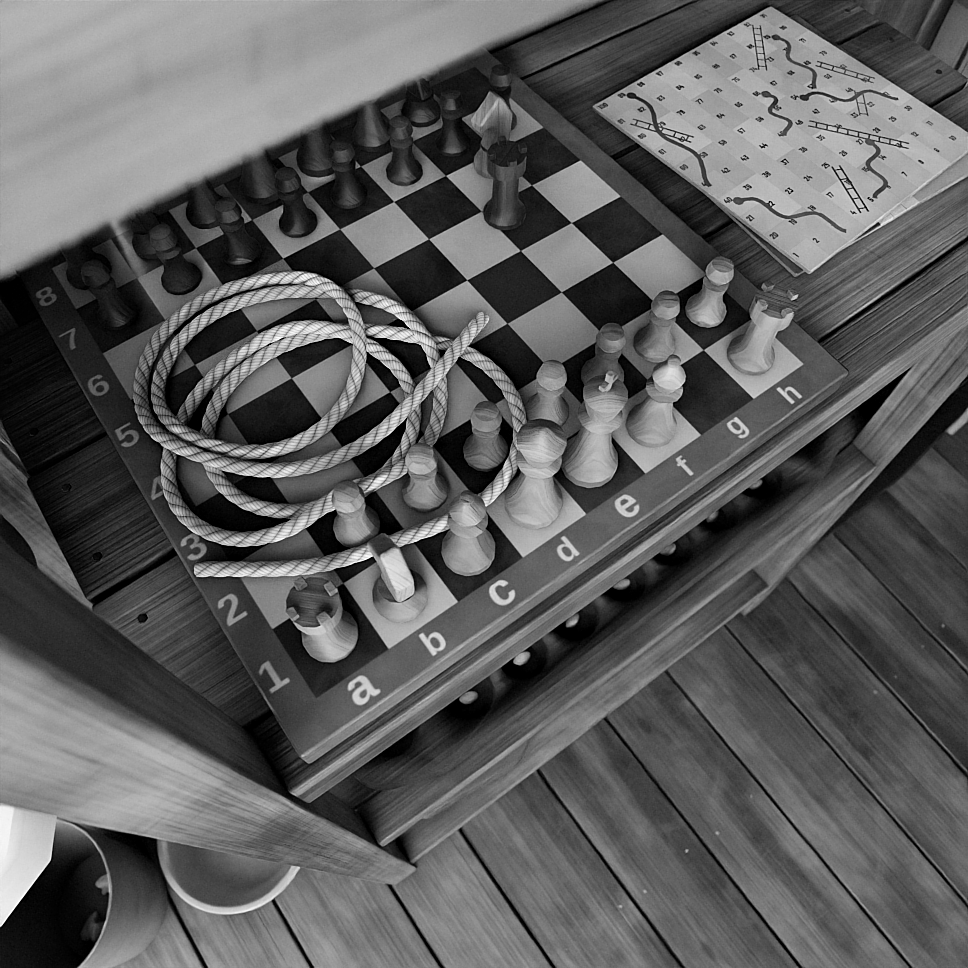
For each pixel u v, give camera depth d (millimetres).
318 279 470
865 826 1204
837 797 1223
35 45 81
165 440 422
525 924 1171
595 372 447
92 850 1159
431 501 417
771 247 525
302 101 106
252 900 1082
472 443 425
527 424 370
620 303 483
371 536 410
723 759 1249
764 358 454
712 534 813
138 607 418
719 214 544
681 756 1251
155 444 438
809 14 649
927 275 522
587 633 788
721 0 655
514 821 1208
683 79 595
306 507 413
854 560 1400
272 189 514
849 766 1246
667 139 565
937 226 542
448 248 502
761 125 573
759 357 453
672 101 584
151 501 423
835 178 550
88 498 446
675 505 441
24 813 468
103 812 243
